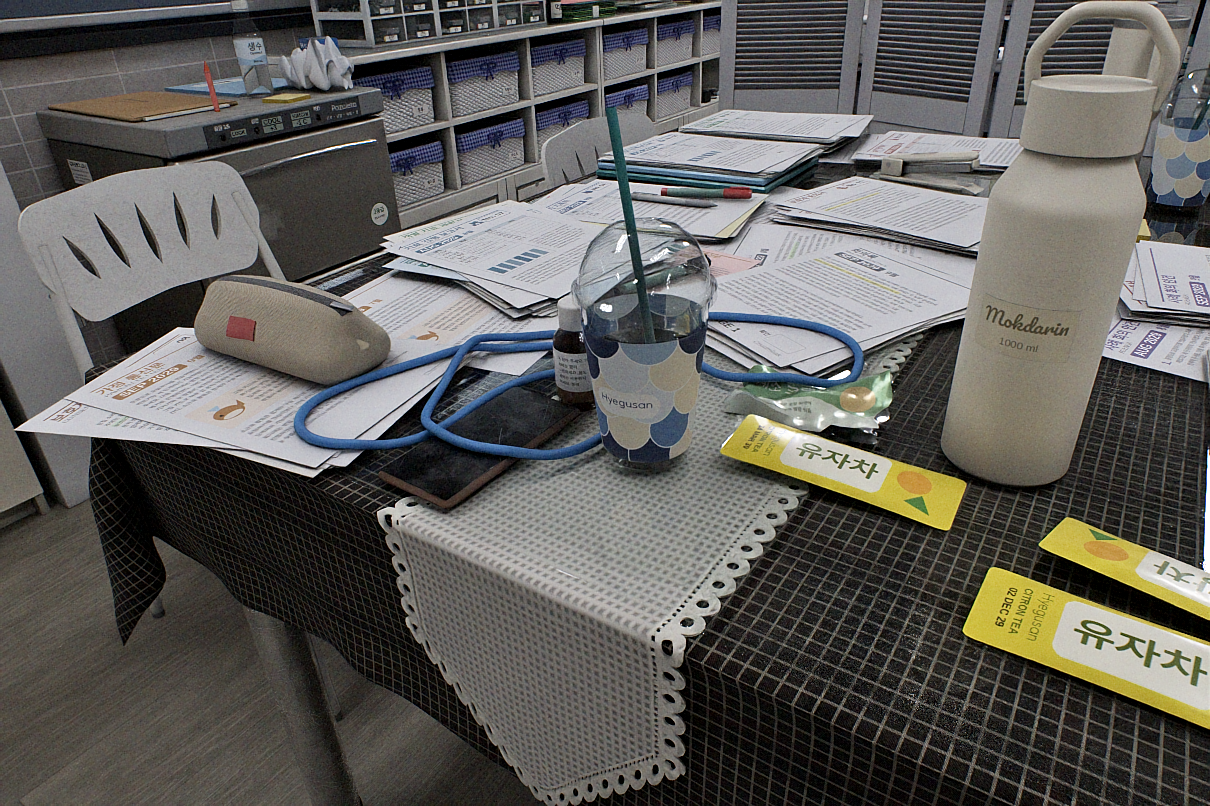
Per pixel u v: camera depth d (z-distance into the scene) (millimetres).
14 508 1786
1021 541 520
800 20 2331
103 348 2159
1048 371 513
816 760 432
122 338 2130
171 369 757
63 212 1208
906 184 1280
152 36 2051
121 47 2015
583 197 1224
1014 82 2033
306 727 1004
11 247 1606
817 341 756
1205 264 878
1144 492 560
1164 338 756
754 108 2465
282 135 1832
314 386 714
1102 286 486
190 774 1216
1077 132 455
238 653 1426
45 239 1182
